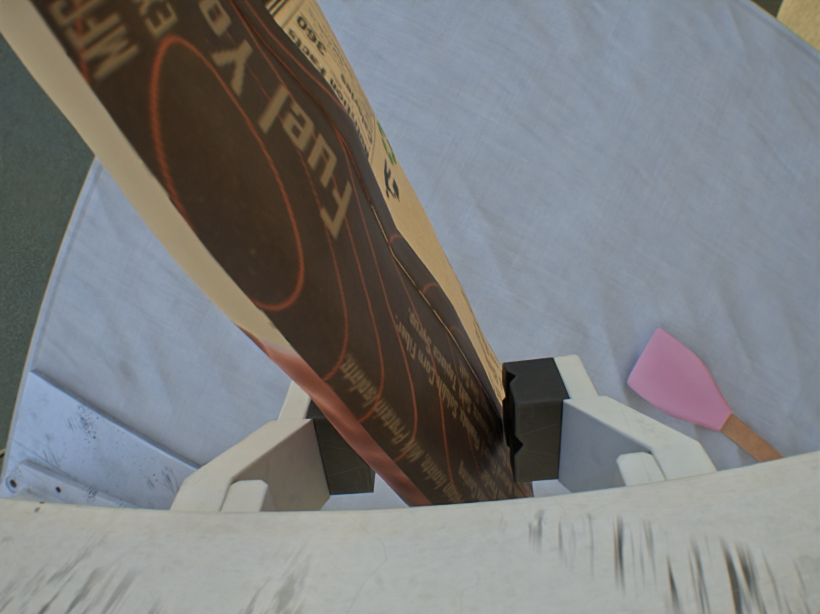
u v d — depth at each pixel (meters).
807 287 0.428
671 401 0.426
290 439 0.089
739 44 0.402
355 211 0.070
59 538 0.057
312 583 0.052
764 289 0.428
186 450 0.444
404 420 0.075
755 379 0.438
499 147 0.415
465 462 0.092
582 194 0.419
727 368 0.436
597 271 0.426
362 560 0.054
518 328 0.432
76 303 0.429
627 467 0.073
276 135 0.056
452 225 0.422
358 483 0.100
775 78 0.405
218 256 0.051
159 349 0.434
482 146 0.415
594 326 0.432
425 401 0.081
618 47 0.404
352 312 0.065
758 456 0.435
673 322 0.431
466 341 0.102
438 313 0.092
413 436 0.078
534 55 0.406
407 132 0.414
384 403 0.072
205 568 0.054
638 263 0.426
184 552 0.056
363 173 0.075
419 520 0.059
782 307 0.430
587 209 0.420
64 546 0.056
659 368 0.424
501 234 0.423
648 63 0.406
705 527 0.052
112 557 0.055
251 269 0.053
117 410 0.441
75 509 0.063
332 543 0.056
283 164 0.056
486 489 0.100
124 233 0.422
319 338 0.062
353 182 0.071
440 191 0.419
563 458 0.096
